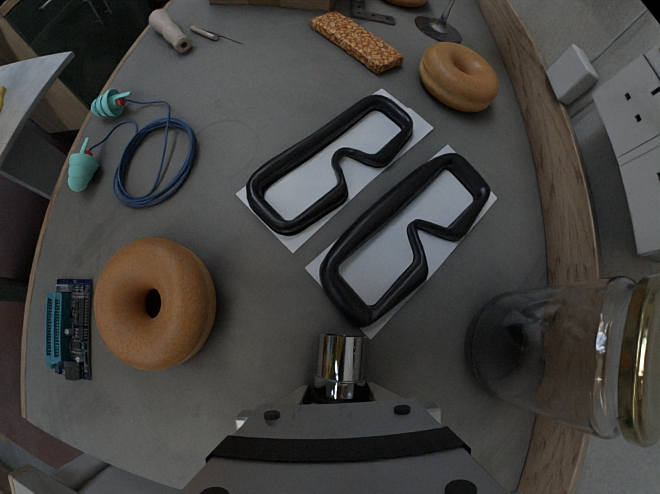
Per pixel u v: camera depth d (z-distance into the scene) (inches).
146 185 7.56
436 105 9.04
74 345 6.30
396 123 8.61
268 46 8.98
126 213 7.36
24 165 11.55
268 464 2.00
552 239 8.05
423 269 7.25
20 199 40.40
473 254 8.05
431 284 7.75
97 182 7.44
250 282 7.34
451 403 7.19
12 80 8.32
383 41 8.85
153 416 6.42
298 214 7.77
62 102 31.53
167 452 6.25
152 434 6.31
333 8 9.86
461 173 8.17
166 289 5.61
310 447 2.30
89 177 6.99
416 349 7.39
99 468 9.71
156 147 7.82
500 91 9.74
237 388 6.82
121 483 8.40
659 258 3.68
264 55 8.86
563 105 7.09
